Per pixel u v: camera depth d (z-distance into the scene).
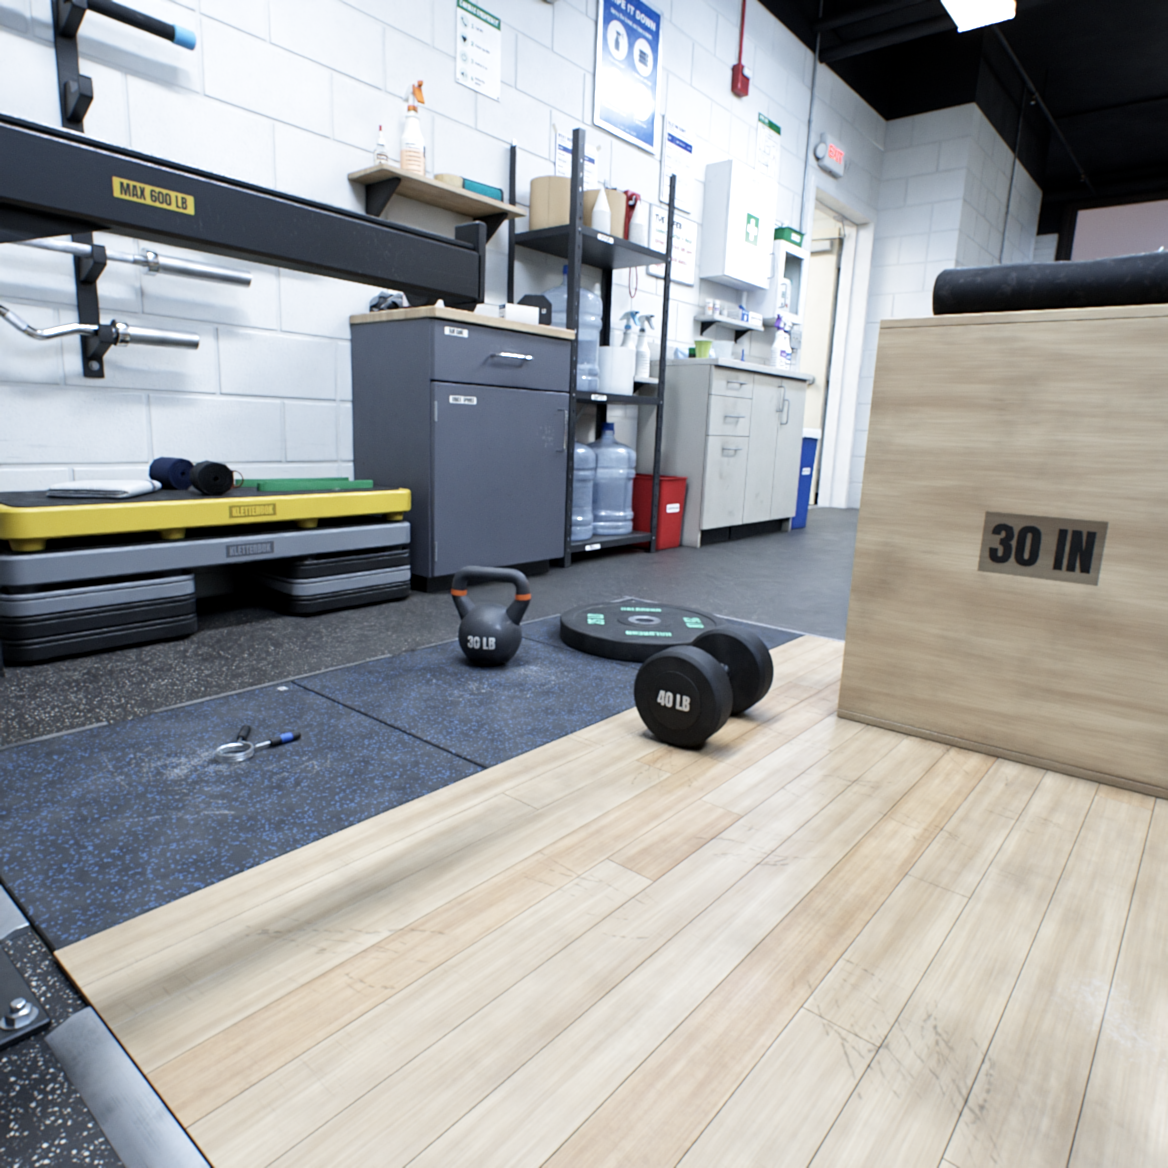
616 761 1.303
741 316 4.305
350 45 2.463
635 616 2.096
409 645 1.964
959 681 1.401
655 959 0.820
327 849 1.004
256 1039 0.695
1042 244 8.648
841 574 3.215
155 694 1.557
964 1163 0.602
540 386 2.737
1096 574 1.253
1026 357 1.271
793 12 4.469
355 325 2.593
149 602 1.850
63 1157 0.590
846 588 2.923
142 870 0.943
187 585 1.915
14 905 0.868
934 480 1.380
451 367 2.421
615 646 1.861
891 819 1.142
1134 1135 0.633
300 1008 0.733
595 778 1.237
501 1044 0.700
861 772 1.298
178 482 2.093
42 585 1.704
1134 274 1.196
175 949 0.807
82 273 1.979
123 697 1.535
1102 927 0.905
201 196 0.747
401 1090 0.648
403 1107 0.632
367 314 2.536
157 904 0.879
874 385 1.420
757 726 1.485
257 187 0.789
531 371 2.691
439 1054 0.686
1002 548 1.330
